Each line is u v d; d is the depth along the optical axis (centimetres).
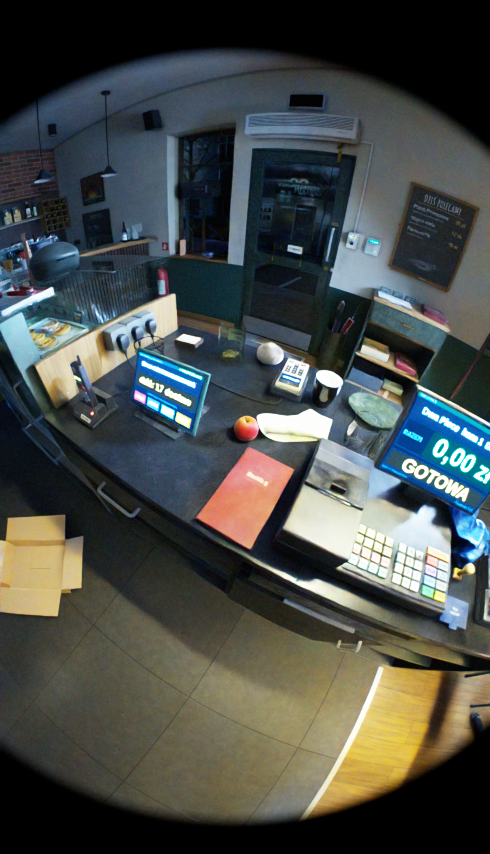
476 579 39.2
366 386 229.6
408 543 42.2
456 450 37.3
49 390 64.5
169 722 70.1
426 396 37.6
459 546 44.8
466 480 37.7
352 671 87.1
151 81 91.9
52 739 51.3
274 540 44.3
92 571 116.6
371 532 43.6
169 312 97.1
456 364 188.9
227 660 93.4
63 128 144.2
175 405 62.8
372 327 218.2
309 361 269.3
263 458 59.3
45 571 111.2
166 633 100.3
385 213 142.3
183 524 51.5
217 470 58.9
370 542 42.2
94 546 126.3
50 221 271.2
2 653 74.2
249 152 151.4
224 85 101.0
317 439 67.1
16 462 157.8
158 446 62.5
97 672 81.7
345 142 111.2
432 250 140.4
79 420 67.0
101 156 195.4
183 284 298.8
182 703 77.4
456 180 89.5
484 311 143.3
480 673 59.1
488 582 34.8
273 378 84.8
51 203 255.4
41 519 120.0
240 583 62.3
